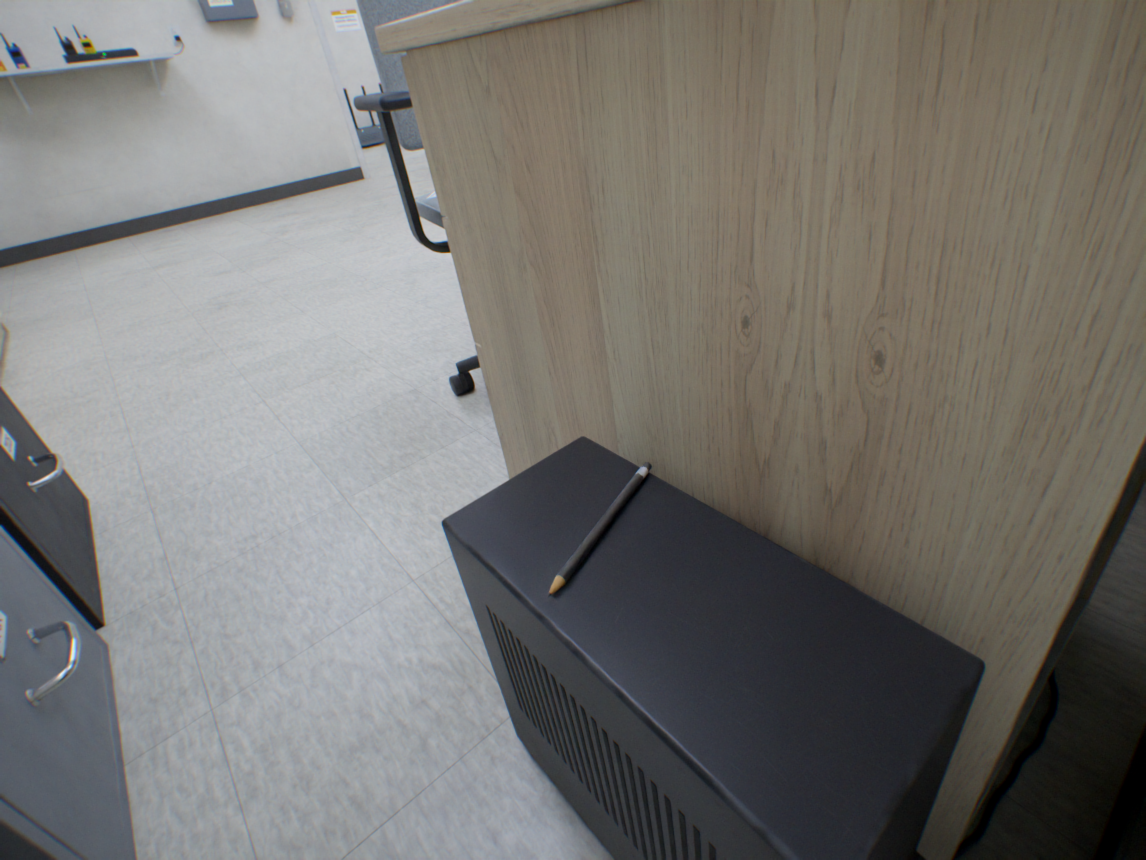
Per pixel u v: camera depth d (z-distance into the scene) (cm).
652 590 41.8
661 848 42.8
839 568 45.4
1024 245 27.1
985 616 37.3
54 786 57.2
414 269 243.9
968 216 28.3
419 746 71.2
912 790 30.5
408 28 56.5
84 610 92.4
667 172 41.3
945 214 29.0
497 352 75.3
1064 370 28.1
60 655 73.9
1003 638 37.0
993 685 39.2
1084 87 23.3
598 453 56.6
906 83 27.9
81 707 71.6
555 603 41.9
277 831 65.1
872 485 39.6
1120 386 26.7
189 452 139.2
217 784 70.5
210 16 382.2
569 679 42.0
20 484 93.3
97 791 64.4
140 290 272.9
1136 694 65.5
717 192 38.8
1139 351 25.6
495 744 70.2
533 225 56.7
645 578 42.8
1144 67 21.8
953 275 30.0
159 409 161.4
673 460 56.0
